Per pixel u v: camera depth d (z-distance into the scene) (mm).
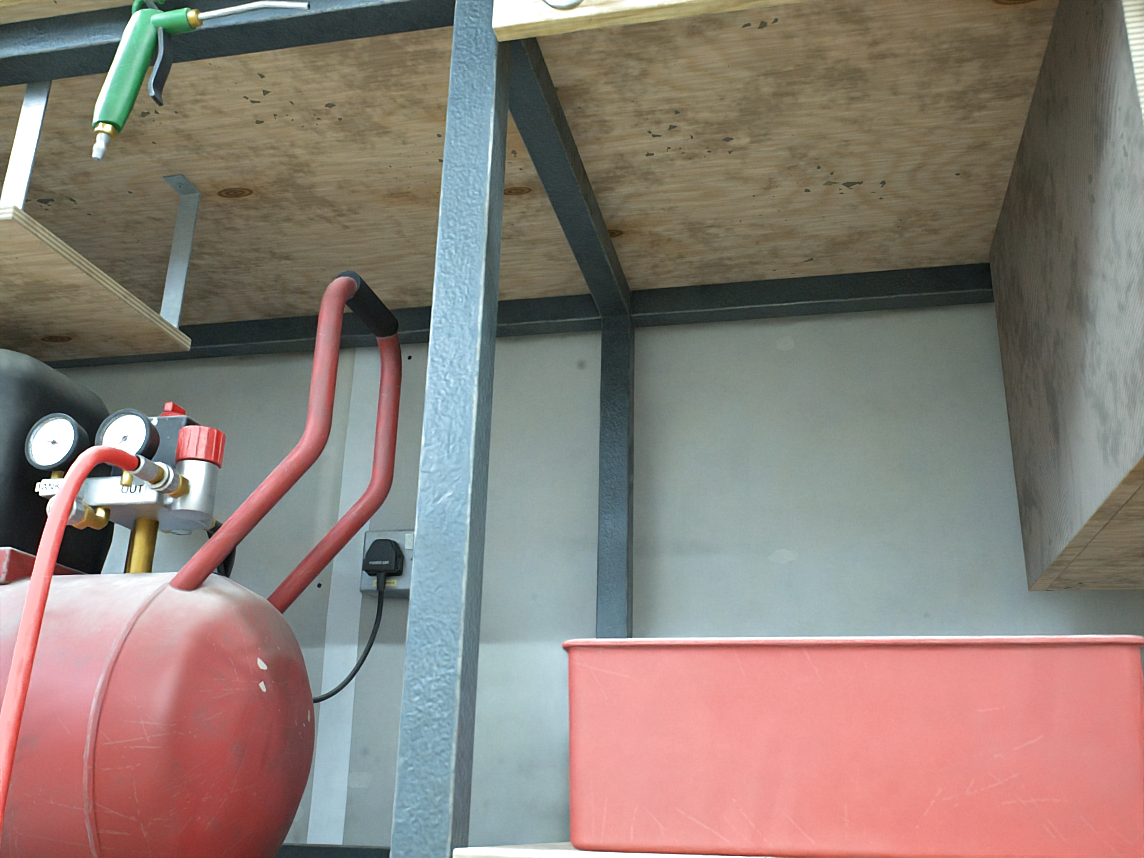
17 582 980
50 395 1070
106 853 830
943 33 991
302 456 946
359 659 1373
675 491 1458
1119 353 821
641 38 1008
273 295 1529
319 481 1580
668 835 664
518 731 1395
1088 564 1094
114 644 867
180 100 1113
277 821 941
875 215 1289
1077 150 913
